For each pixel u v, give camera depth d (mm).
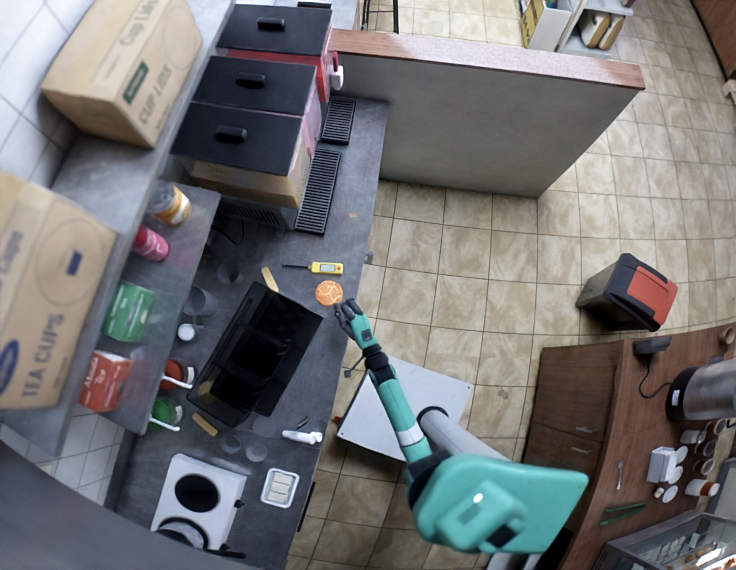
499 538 265
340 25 1941
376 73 1599
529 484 394
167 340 835
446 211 2252
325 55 1276
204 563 322
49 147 747
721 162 1932
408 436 877
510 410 1499
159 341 835
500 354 1702
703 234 1706
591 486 668
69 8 762
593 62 1312
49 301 490
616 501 540
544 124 1580
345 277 1324
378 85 1661
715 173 1906
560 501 345
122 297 818
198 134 1083
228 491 855
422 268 2079
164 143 774
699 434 501
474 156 1952
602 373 1015
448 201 2287
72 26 779
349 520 1273
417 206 2304
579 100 1390
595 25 2432
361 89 1715
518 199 2204
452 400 1407
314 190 1505
